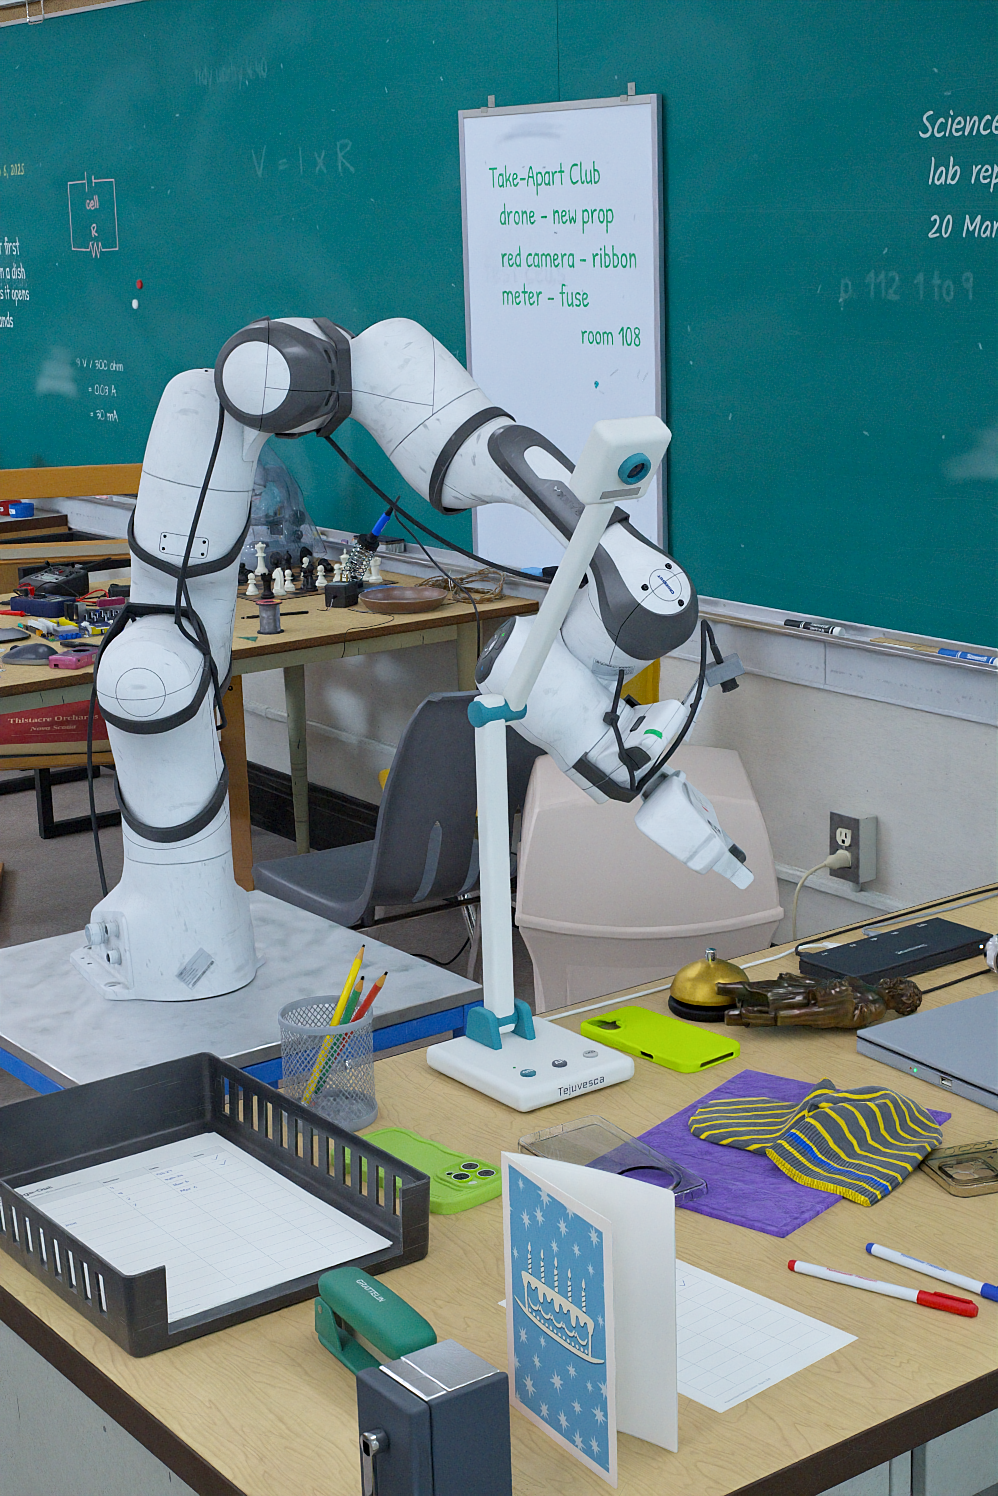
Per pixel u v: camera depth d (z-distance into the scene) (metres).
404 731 3.380
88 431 6.130
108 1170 1.874
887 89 3.632
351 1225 1.759
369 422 2.164
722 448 4.088
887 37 3.614
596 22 4.176
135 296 5.789
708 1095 1.993
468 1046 2.071
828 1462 1.438
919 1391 1.501
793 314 3.886
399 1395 1.284
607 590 2.067
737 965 2.338
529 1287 1.454
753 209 3.923
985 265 3.529
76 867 5.415
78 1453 1.641
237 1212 1.788
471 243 4.571
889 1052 2.053
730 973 2.191
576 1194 1.442
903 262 3.665
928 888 3.867
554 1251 1.418
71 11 5.804
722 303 4.025
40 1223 1.663
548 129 4.314
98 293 5.951
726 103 3.935
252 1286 1.665
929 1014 2.121
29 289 6.280
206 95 5.343
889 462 3.762
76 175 5.943
